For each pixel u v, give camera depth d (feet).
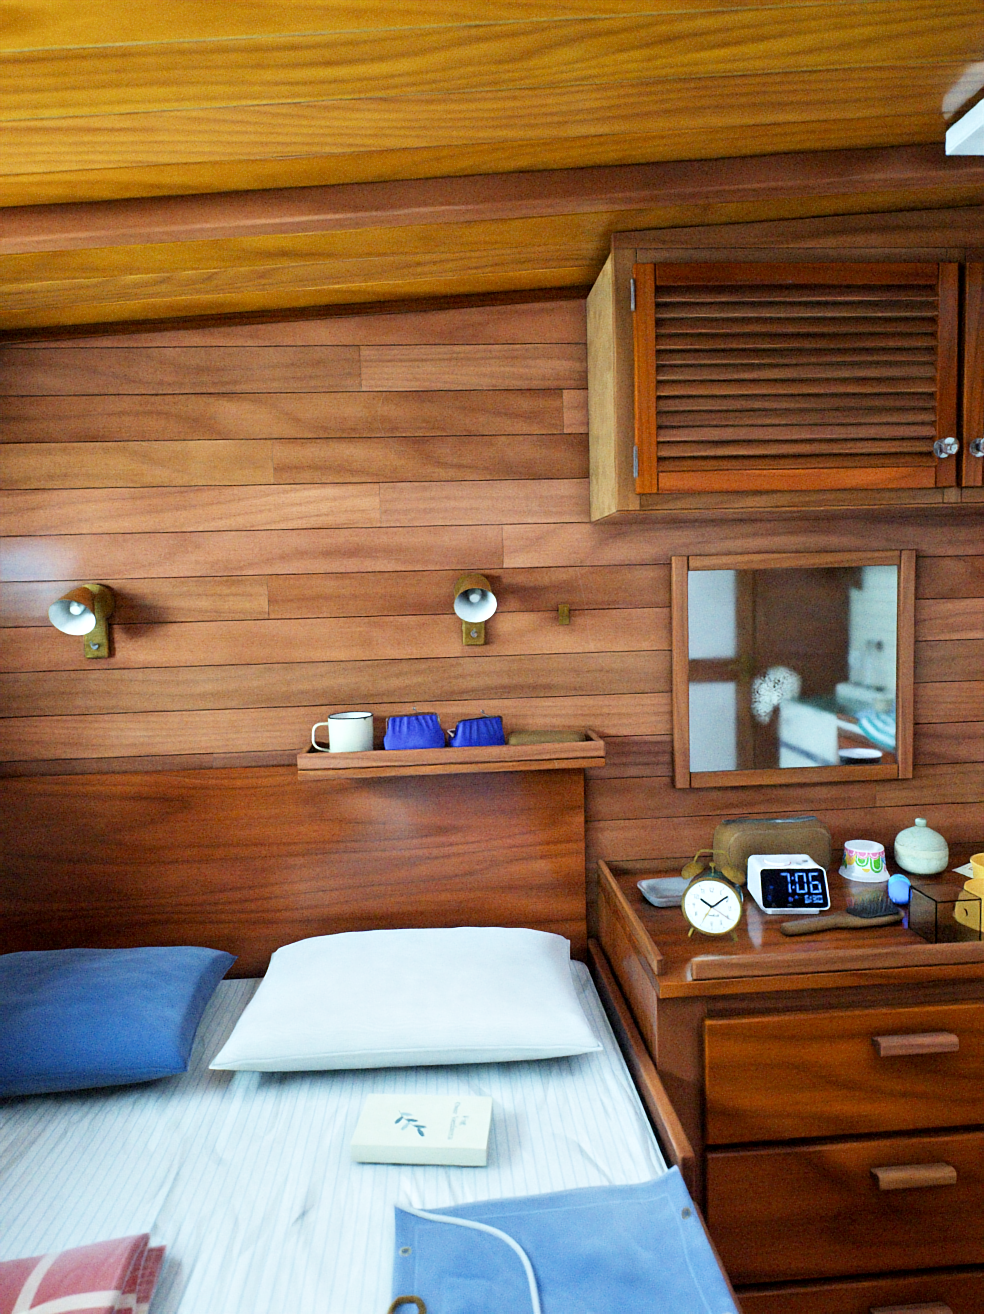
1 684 5.367
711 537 5.616
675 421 4.636
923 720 5.827
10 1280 2.947
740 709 5.688
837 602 5.675
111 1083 4.137
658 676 5.667
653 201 3.927
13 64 2.751
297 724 5.522
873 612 5.699
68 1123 4.025
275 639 5.466
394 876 5.582
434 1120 3.806
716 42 3.005
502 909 5.653
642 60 3.068
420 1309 2.871
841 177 3.910
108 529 5.336
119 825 5.426
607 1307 2.896
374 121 3.290
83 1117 4.089
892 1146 4.303
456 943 4.902
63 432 5.269
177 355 5.278
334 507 5.424
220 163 3.487
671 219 4.505
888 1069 4.267
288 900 5.545
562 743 5.145
